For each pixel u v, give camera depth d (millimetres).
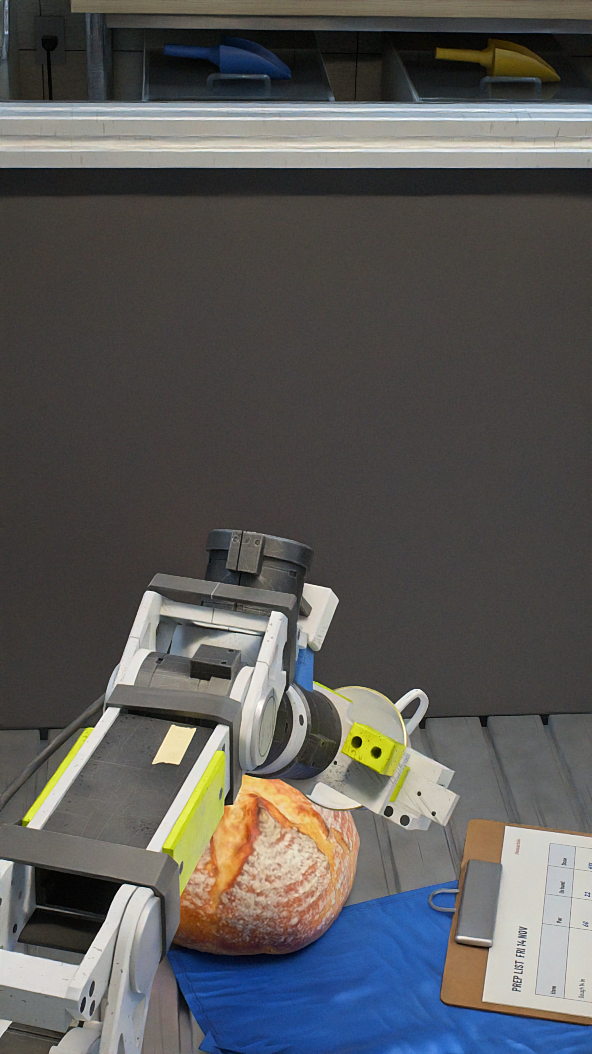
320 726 1081
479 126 1402
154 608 974
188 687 929
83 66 4456
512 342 1537
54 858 795
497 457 1589
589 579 1659
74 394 1523
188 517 1589
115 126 1375
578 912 1472
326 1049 1337
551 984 1398
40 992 728
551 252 1500
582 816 1602
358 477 1586
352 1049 1330
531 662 1697
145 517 1585
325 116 1390
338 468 1579
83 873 789
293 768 1068
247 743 923
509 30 3771
